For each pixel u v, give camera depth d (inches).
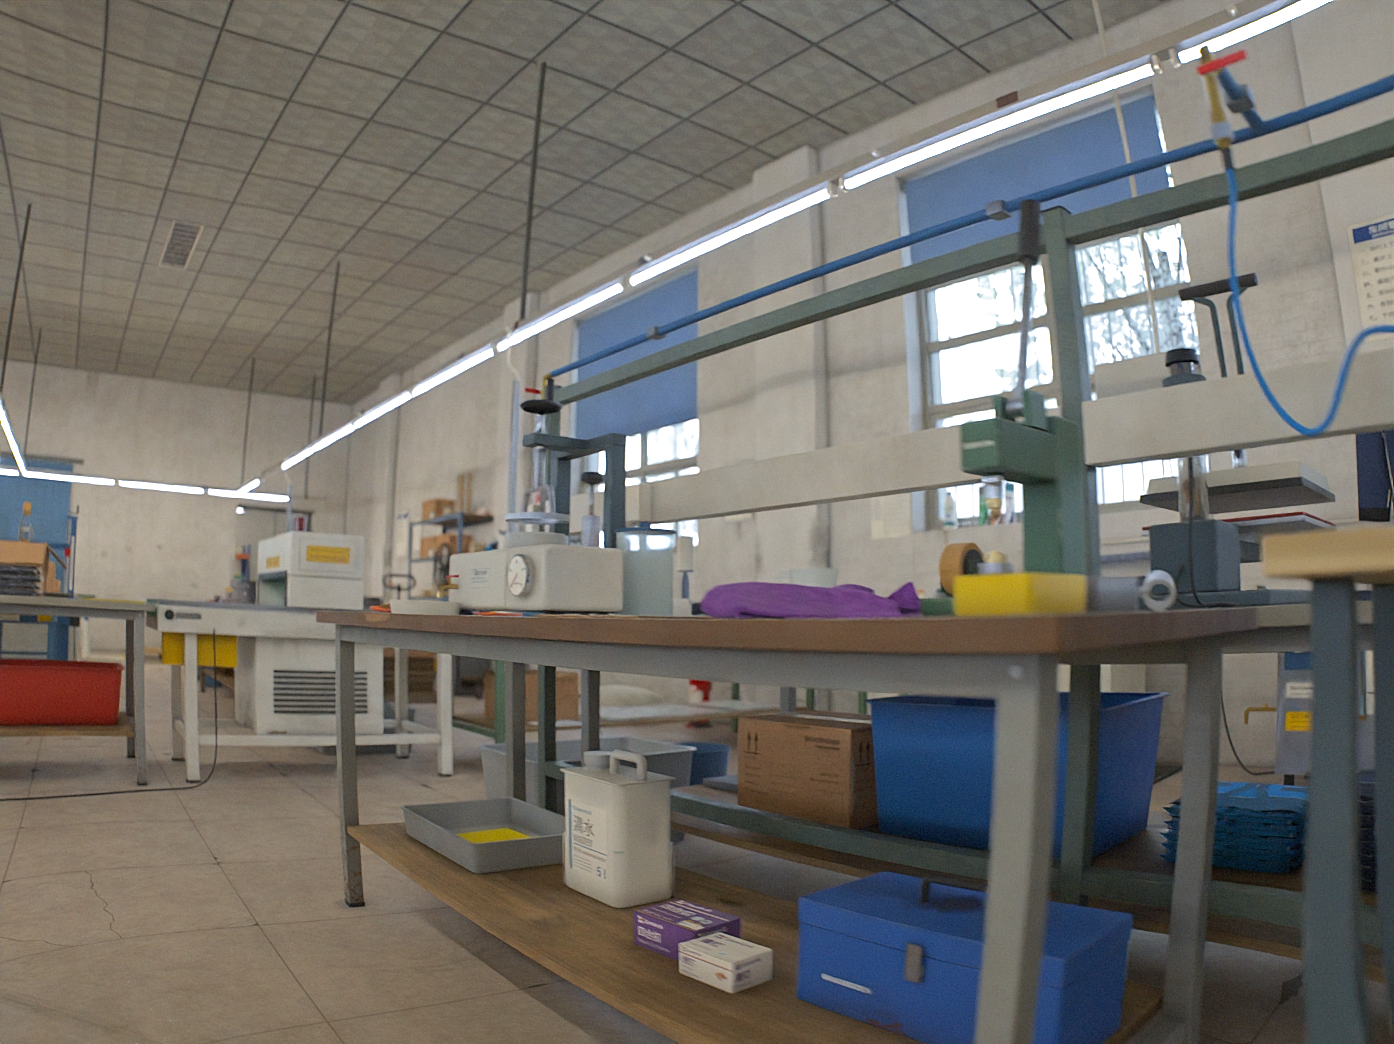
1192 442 46.42
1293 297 139.70
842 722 87.70
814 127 228.13
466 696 321.02
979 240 200.14
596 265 325.54
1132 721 68.23
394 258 314.50
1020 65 188.83
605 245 310.66
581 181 260.97
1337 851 23.36
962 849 57.41
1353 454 130.28
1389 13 124.78
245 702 143.66
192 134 211.15
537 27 181.61
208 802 114.04
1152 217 49.23
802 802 85.39
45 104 189.91
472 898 60.03
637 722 181.41
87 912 65.82
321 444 301.63
